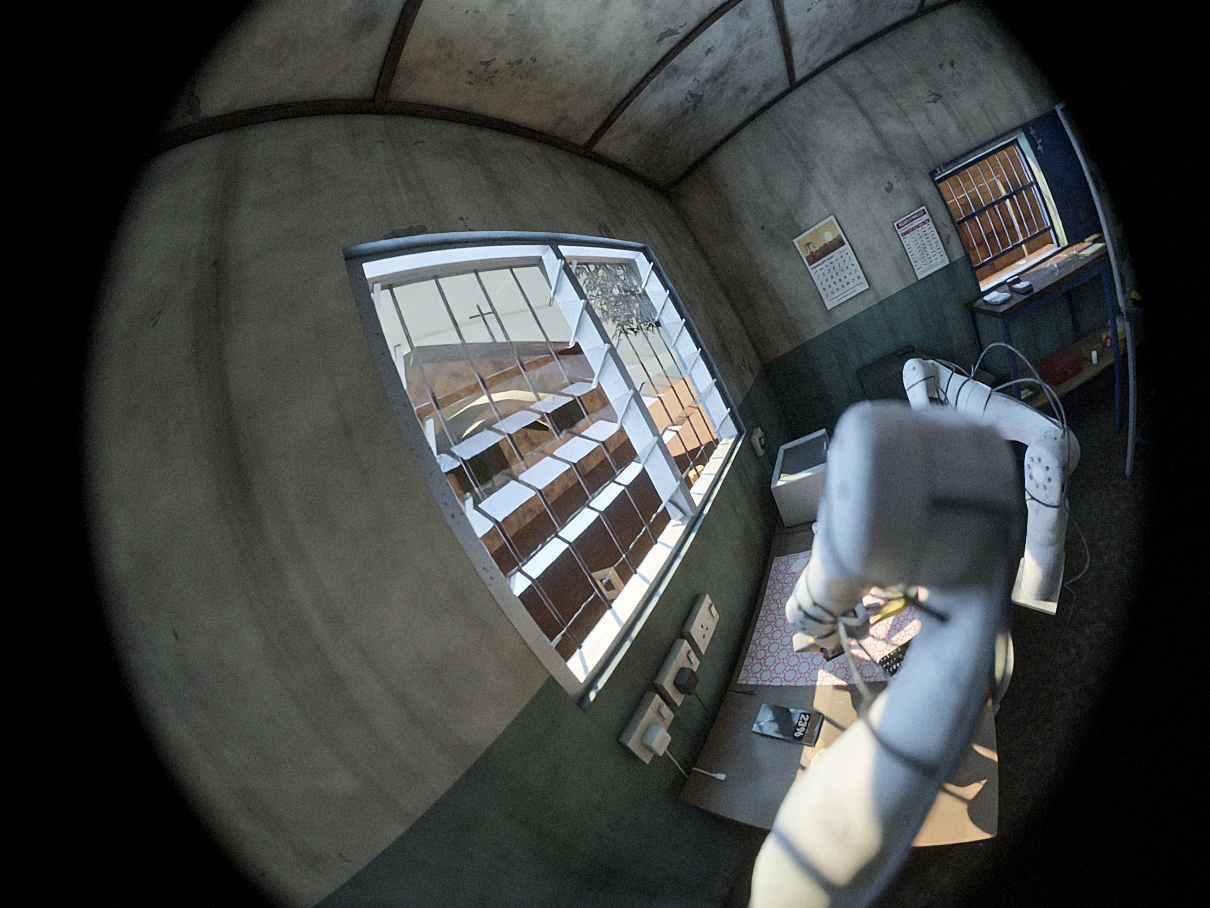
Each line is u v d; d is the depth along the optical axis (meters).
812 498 0.973
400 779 0.215
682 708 0.586
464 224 0.568
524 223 0.711
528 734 0.363
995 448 0.068
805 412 1.890
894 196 1.008
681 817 0.461
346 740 0.193
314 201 0.310
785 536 1.049
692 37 0.629
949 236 0.879
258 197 0.215
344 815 0.134
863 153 1.002
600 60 0.662
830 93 0.920
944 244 0.921
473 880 0.183
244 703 0.112
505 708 0.359
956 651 0.067
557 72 0.650
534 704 0.391
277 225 0.254
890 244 1.150
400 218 0.452
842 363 1.619
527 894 0.209
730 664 0.756
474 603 0.391
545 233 0.763
